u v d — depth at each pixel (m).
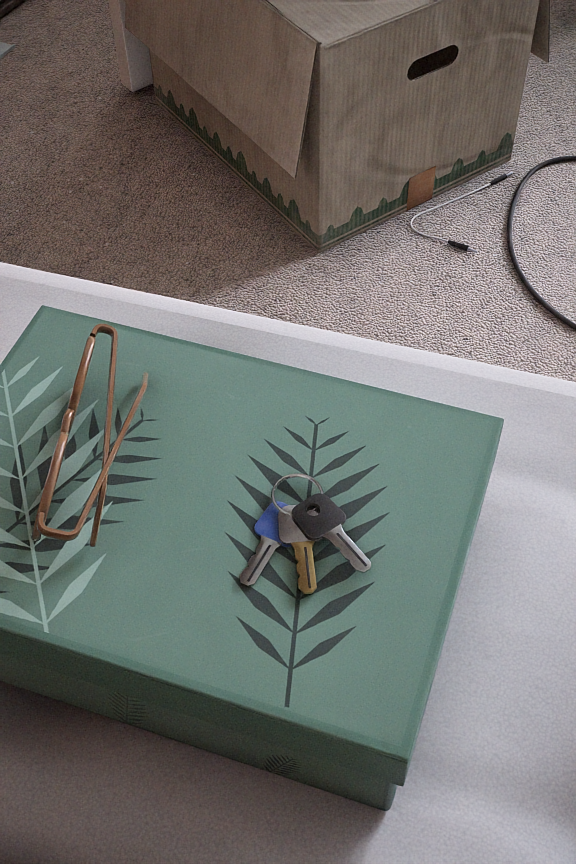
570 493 0.642
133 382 0.582
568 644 0.572
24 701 0.576
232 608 0.492
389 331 1.357
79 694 0.533
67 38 1.814
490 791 0.525
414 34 1.282
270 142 1.347
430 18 1.280
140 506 0.530
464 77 1.391
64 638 0.484
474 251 1.444
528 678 0.560
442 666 0.564
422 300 1.392
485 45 1.373
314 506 0.522
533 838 0.514
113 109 1.679
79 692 0.531
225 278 1.426
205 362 0.591
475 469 0.540
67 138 1.632
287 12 1.251
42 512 0.487
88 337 0.554
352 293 1.403
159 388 0.579
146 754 0.538
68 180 1.566
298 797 0.520
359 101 1.303
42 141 1.629
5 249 1.471
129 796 0.523
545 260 1.437
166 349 0.598
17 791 0.525
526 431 0.665
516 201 1.508
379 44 1.259
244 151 1.498
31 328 0.611
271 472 0.541
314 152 1.330
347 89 1.276
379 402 0.570
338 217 1.425
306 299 1.397
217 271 1.435
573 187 1.534
